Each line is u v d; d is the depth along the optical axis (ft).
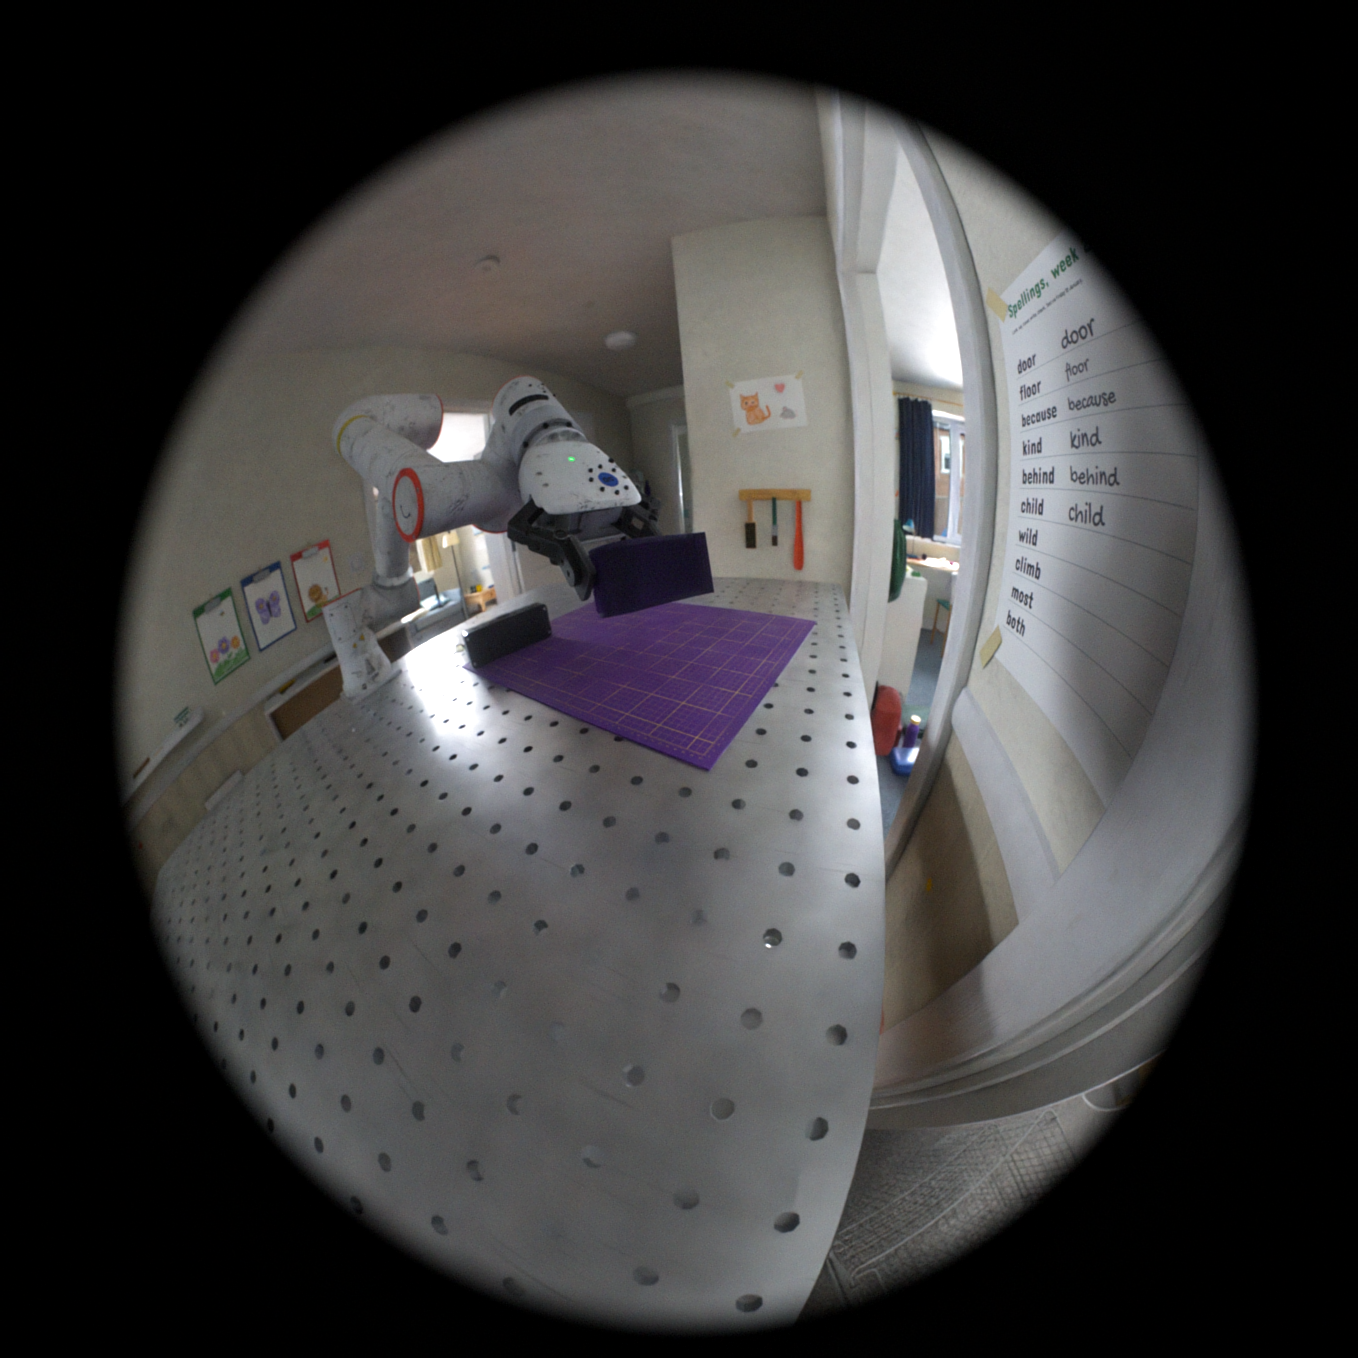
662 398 9.487
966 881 0.689
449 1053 0.361
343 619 1.635
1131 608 0.198
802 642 1.828
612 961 0.580
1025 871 0.422
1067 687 0.386
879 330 2.165
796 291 2.453
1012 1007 0.291
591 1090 0.359
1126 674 0.220
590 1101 0.342
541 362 5.751
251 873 0.509
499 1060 0.378
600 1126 0.304
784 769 1.023
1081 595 0.328
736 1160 0.251
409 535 0.887
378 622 1.950
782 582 3.093
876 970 0.493
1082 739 0.331
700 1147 0.276
